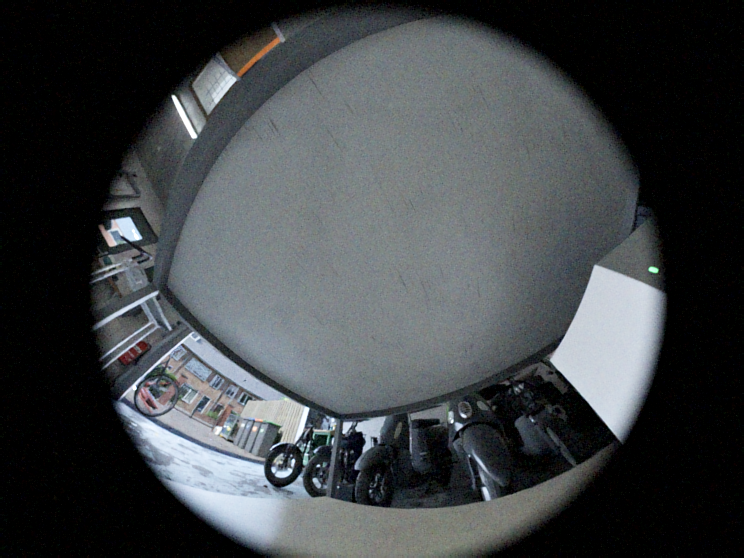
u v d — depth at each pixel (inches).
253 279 10.72
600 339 3.88
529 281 11.29
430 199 8.13
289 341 14.85
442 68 3.67
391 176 7.46
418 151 6.65
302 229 8.93
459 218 8.68
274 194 7.57
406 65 3.75
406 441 38.29
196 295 11.48
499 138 5.66
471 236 9.29
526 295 12.20
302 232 9.03
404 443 37.51
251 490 18.50
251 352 16.63
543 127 4.51
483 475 15.77
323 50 2.83
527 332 15.69
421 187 7.77
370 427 89.68
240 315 12.93
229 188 6.86
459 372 19.56
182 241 8.19
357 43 2.88
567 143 4.56
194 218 7.41
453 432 28.32
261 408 167.74
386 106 5.25
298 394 23.91
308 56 2.88
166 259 8.03
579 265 10.16
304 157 6.61
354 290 11.48
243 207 7.71
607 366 3.33
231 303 12.07
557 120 3.87
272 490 23.70
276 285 11.09
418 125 5.82
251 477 28.17
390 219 8.81
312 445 49.93
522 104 4.03
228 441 99.88
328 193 7.86
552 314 14.21
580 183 5.90
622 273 2.41
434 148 6.50
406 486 27.02
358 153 6.72
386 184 7.71
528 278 11.11
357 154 6.75
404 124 5.82
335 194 7.92
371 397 23.31
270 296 11.66
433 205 8.32
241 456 56.42
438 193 7.92
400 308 12.48
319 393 22.82
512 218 8.39
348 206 8.34
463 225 8.91
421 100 4.97
